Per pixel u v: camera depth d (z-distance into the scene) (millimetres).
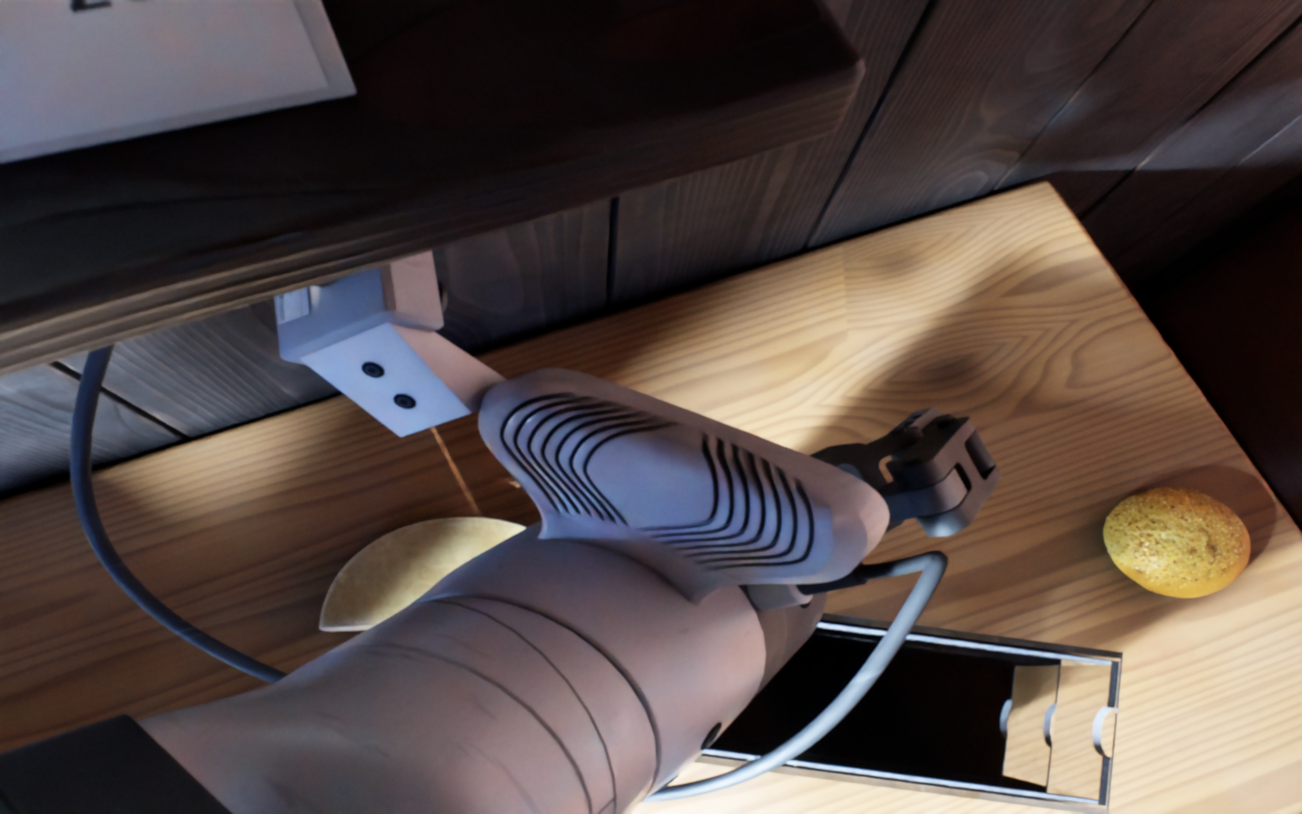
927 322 715
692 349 702
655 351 700
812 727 258
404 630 232
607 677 234
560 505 268
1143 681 660
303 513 662
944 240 731
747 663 272
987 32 508
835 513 241
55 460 639
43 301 150
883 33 474
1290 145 912
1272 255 1243
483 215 169
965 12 481
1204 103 731
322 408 680
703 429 258
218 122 158
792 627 296
